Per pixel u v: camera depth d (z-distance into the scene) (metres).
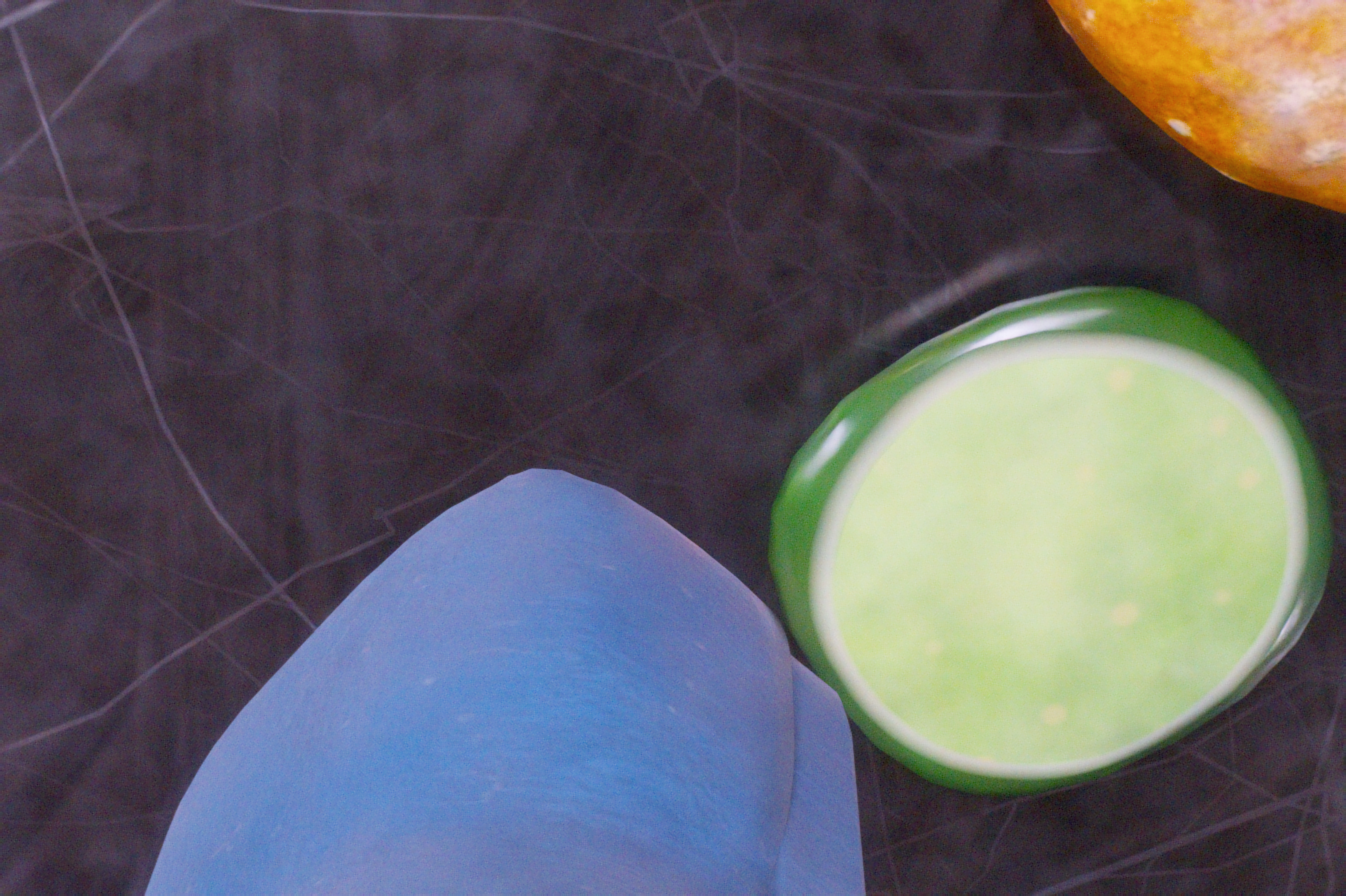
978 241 0.199
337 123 0.190
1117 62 0.182
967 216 0.198
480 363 0.200
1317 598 0.210
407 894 0.066
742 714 0.078
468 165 0.193
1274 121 0.181
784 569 0.205
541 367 0.200
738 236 0.197
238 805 0.079
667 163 0.194
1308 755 0.222
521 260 0.196
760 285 0.199
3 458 0.200
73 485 0.202
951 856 0.224
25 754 0.212
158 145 0.190
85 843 0.216
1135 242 0.200
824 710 0.085
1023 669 0.208
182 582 0.206
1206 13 0.175
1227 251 0.201
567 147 0.193
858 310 0.201
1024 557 0.203
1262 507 0.204
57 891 0.218
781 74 0.192
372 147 0.192
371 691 0.077
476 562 0.081
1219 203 0.199
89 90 0.188
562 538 0.082
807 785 0.079
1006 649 0.207
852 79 0.192
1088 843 0.224
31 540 0.203
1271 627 0.209
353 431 0.202
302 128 0.190
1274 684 0.219
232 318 0.197
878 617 0.205
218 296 0.196
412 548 0.085
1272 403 0.201
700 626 0.081
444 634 0.078
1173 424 0.200
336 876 0.070
